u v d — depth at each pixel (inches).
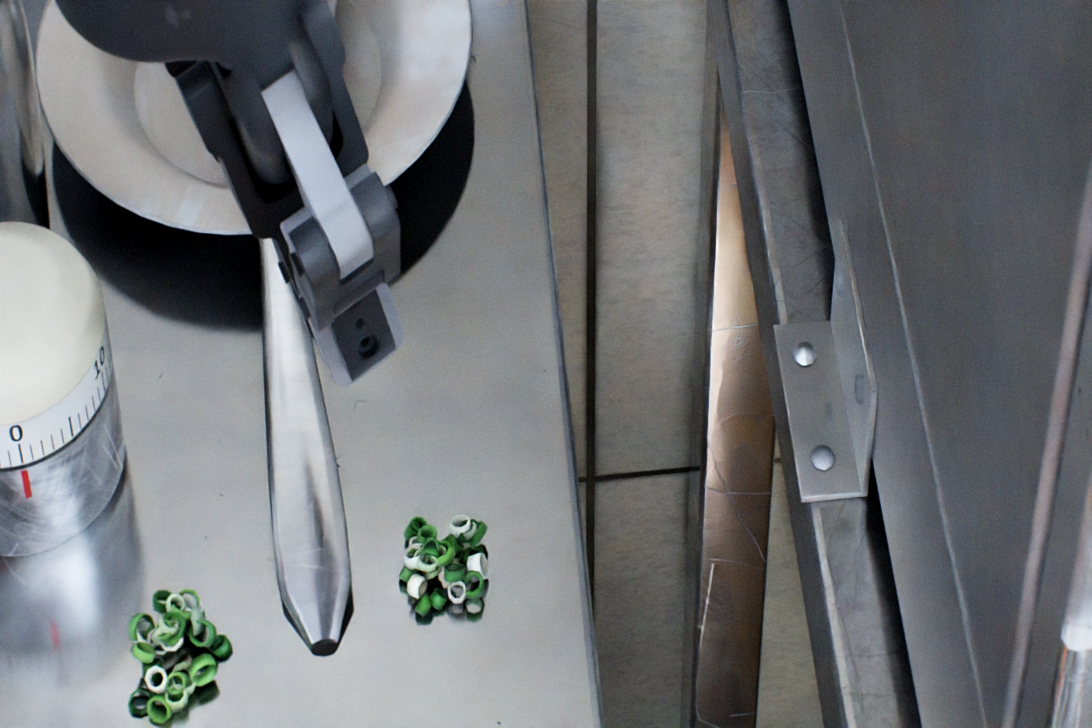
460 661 30.33
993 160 24.77
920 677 29.92
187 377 32.77
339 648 30.45
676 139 43.51
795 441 33.00
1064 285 22.41
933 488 28.53
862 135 31.54
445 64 34.82
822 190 35.54
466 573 30.74
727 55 37.54
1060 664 23.43
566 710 29.94
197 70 24.68
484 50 35.97
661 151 43.64
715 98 40.79
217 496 31.72
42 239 30.76
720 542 47.11
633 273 45.30
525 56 35.91
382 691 30.11
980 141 25.27
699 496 46.42
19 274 30.38
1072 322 22.41
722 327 43.75
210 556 31.22
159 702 30.07
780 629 51.67
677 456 48.28
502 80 35.64
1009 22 23.82
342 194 24.03
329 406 32.48
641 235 44.77
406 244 33.98
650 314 45.96
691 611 48.84
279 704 30.03
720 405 44.91
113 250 33.99
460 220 34.21
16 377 29.66
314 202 24.01
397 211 34.31
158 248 34.00
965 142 25.93
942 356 27.64
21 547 31.01
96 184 33.60
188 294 33.55
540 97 42.67
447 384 32.66
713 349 44.05
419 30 35.29
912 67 28.31
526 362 32.84
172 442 32.19
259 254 32.45
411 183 34.59
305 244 23.90
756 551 47.35
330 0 35.27
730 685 49.67
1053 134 22.48
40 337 29.87
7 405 29.65
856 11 31.45
